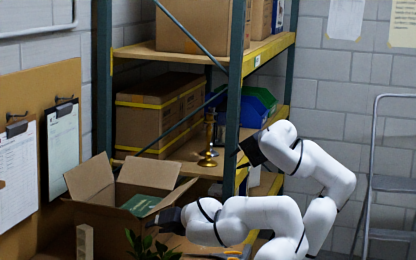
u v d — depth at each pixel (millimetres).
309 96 3949
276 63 3957
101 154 2161
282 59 3940
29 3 1860
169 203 1851
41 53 1961
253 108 3065
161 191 2162
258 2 2929
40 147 1942
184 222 1570
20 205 1816
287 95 3703
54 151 1981
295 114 4003
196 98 2865
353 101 3882
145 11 2806
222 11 2278
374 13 3719
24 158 1808
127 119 2419
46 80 1931
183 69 3482
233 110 2196
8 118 1745
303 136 4026
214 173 2358
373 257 4093
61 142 2021
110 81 2340
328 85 3901
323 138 3992
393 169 3916
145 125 2402
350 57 3822
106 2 2230
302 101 3970
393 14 3688
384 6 3694
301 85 3947
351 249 3861
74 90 2124
